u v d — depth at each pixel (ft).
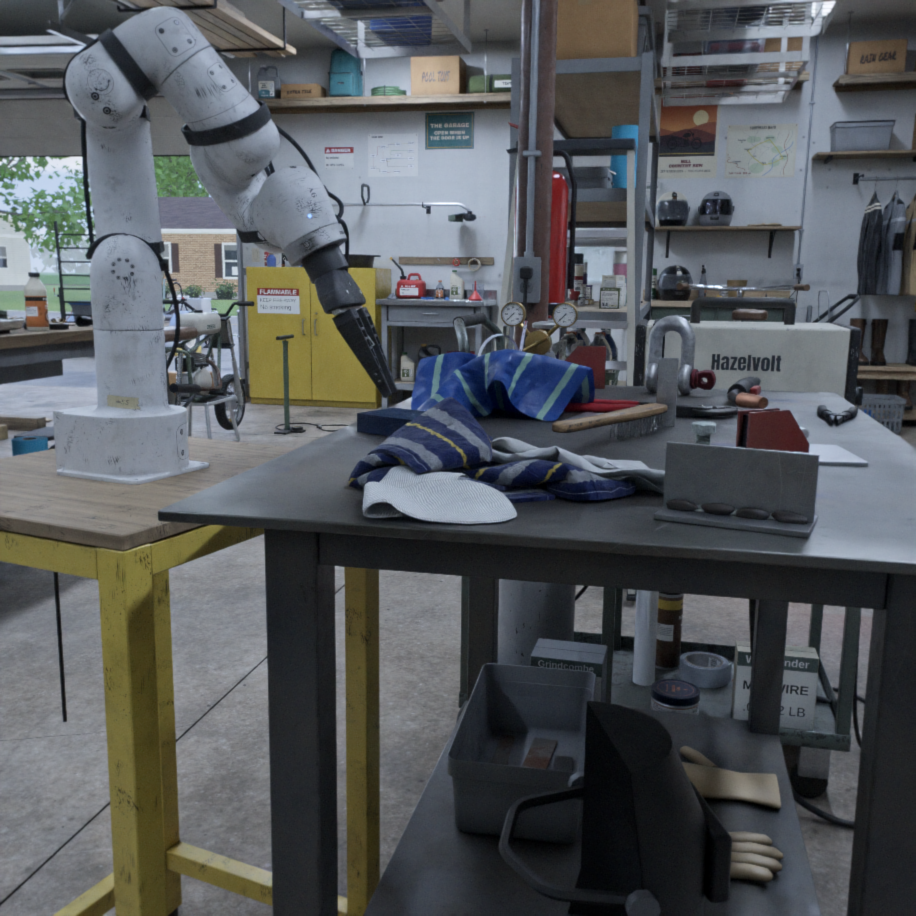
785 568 2.524
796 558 2.288
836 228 23.713
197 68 3.575
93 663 8.704
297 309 25.490
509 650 7.244
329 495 2.833
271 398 26.187
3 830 6.119
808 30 15.670
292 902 3.021
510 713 5.669
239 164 3.711
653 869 3.252
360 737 4.432
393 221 26.038
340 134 25.925
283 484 2.971
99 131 3.840
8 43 20.587
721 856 3.455
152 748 3.151
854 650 6.225
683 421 4.404
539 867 4.375
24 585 10.849
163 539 3.117
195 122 3.655
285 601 2.839
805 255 23.972
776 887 4.266
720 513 2.582
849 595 2.502
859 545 2.367
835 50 23.033
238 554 12.119
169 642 5.008
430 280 26.110
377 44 25.144
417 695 8.097
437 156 25.473
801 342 6.233
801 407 4.936
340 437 3.856
